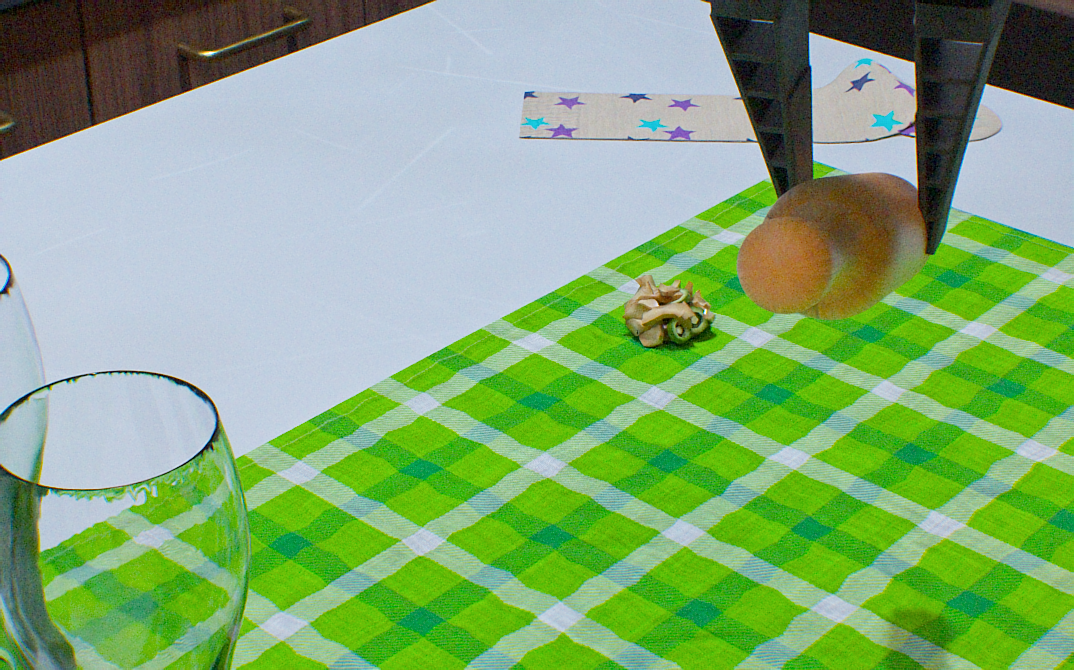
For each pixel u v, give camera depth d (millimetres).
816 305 592
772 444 978
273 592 876
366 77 1394
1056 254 1153
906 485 947
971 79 637
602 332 1076
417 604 868
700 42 1449
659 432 988
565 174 1253
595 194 1228
